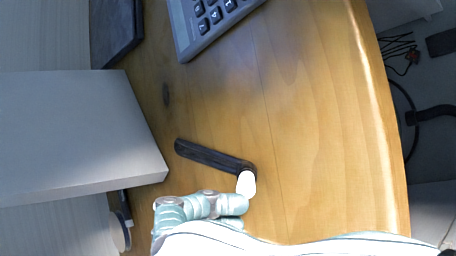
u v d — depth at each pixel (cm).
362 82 21.7
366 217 22.1
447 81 87.7
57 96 41.5
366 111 21.7
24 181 30.9
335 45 23.0
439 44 85.4
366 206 22.1
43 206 57.3
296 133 26.7
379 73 22.4
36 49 61.0
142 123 46.6
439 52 85.9
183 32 35.9
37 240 54.8
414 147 90.2
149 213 49.8
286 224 28.2
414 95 97.6
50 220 57.7
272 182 29.2
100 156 39.0
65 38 66.0
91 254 62.0
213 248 8.4
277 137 28.3
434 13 87.6
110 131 42.5
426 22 90.5
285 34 26.5
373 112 21.3
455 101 86.2
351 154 22.9
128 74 51.5
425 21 90.7
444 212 55.8
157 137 45.0
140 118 47.0
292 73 26.4
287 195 27.9
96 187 37.1
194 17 34.2
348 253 6.7
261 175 30.2
